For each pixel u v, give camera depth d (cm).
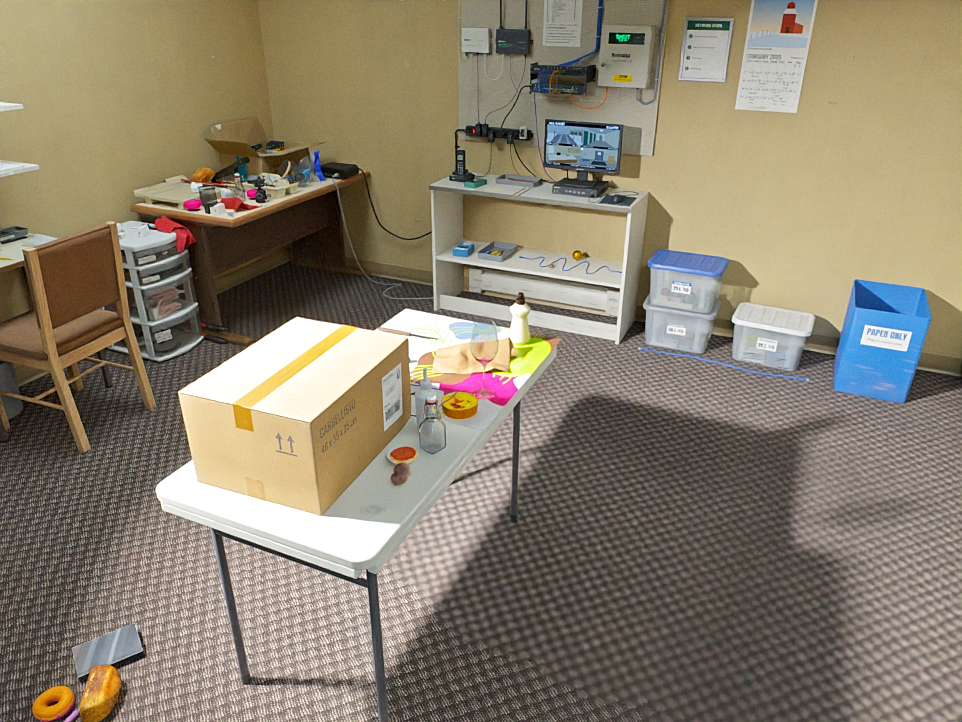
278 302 471.8
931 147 349.6
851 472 306.5
